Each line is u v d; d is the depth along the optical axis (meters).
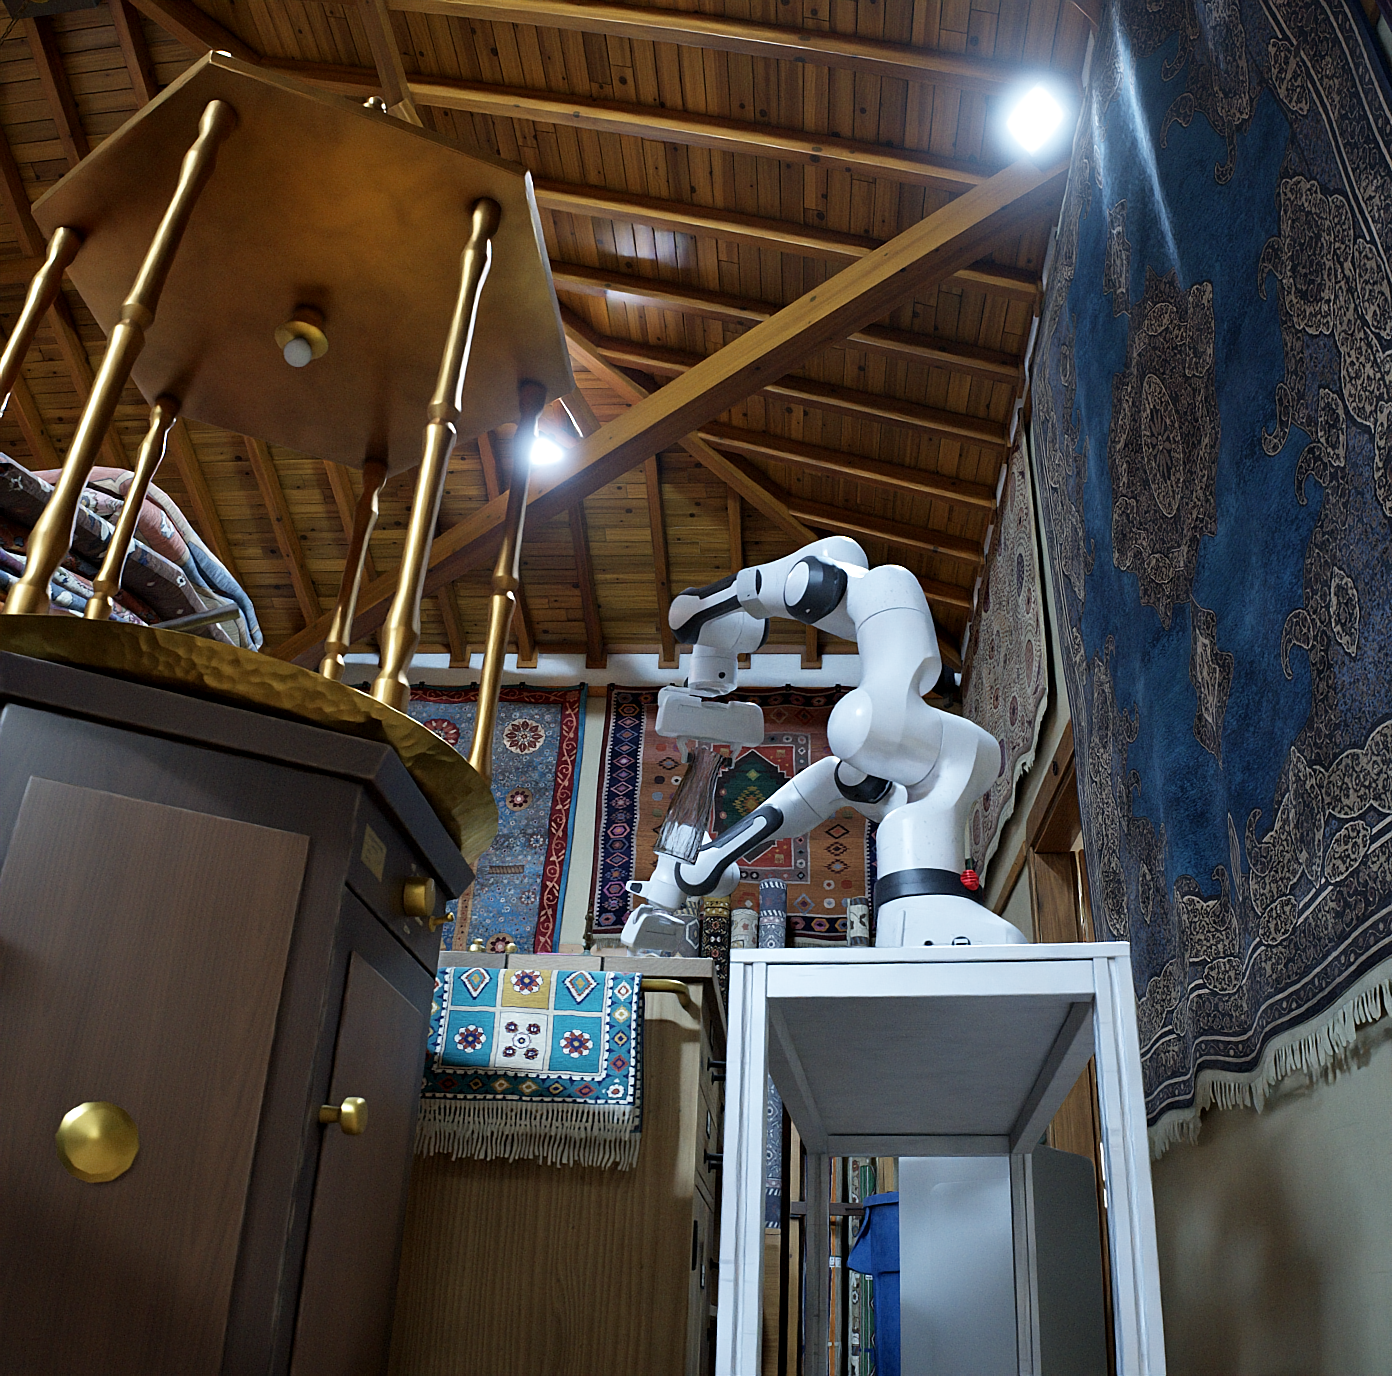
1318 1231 2.197
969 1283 3.140
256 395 1.710
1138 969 3.417
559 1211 1.617
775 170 5.080
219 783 1.010
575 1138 1.664
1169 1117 3.057
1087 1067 4.758
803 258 5.459
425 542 1.172
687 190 5.335
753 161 5.077
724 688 2.258
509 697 7.726
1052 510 4.521
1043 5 4.044
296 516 7.320
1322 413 2.168
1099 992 1.246
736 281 5.718
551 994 1.670
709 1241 1.922
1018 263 5.064
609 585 7.572
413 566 1.154
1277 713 2.400
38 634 0.962
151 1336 0.811
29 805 0.927
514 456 1.623
